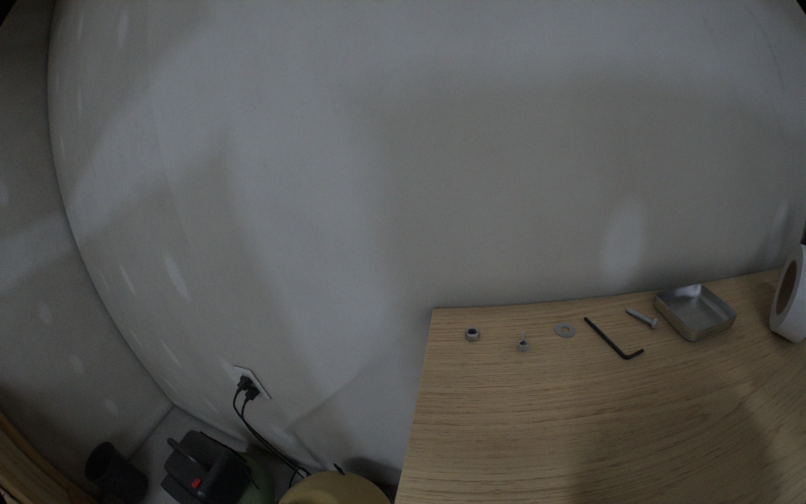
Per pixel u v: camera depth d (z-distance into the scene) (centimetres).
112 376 73.4
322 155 26.9
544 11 15.8
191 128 27.9
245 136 27.3
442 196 26.6
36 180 36.3
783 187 11.6
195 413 96.7
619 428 12.8
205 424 97.6
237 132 27.2
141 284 50.9
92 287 71.0
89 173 38.5
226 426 86.5
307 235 31.9
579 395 16.7
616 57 15.9
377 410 47.1
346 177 27.6
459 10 17.7
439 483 13.3
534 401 17.6
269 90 24.3
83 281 66.0
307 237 32.0
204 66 23.4
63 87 26.5
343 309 36.2
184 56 22.7
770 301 13.0
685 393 12.2
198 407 87.3
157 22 19.6
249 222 32.9
